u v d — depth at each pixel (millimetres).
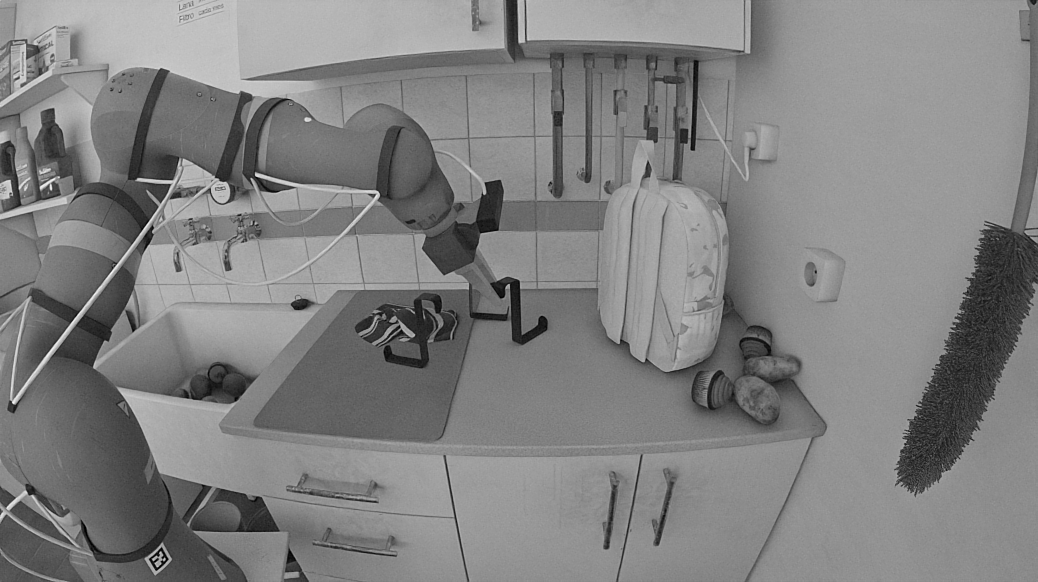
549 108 1004
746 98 916
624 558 763
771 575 731
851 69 535
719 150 1025
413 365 832
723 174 1048
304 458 685
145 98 426
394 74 984
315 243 1140
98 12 866
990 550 250
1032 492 217
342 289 1188
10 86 786
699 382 689
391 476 689
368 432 660
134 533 343
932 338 411
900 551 400
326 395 744
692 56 816
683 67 849
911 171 441
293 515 751
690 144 1023
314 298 1201
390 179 603
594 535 734
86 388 330
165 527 396
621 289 845
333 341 921
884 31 442
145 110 427
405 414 703
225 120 507
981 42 280
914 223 444
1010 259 244
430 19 674
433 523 732
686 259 703
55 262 347
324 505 734
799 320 742
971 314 283
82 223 376
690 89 975
